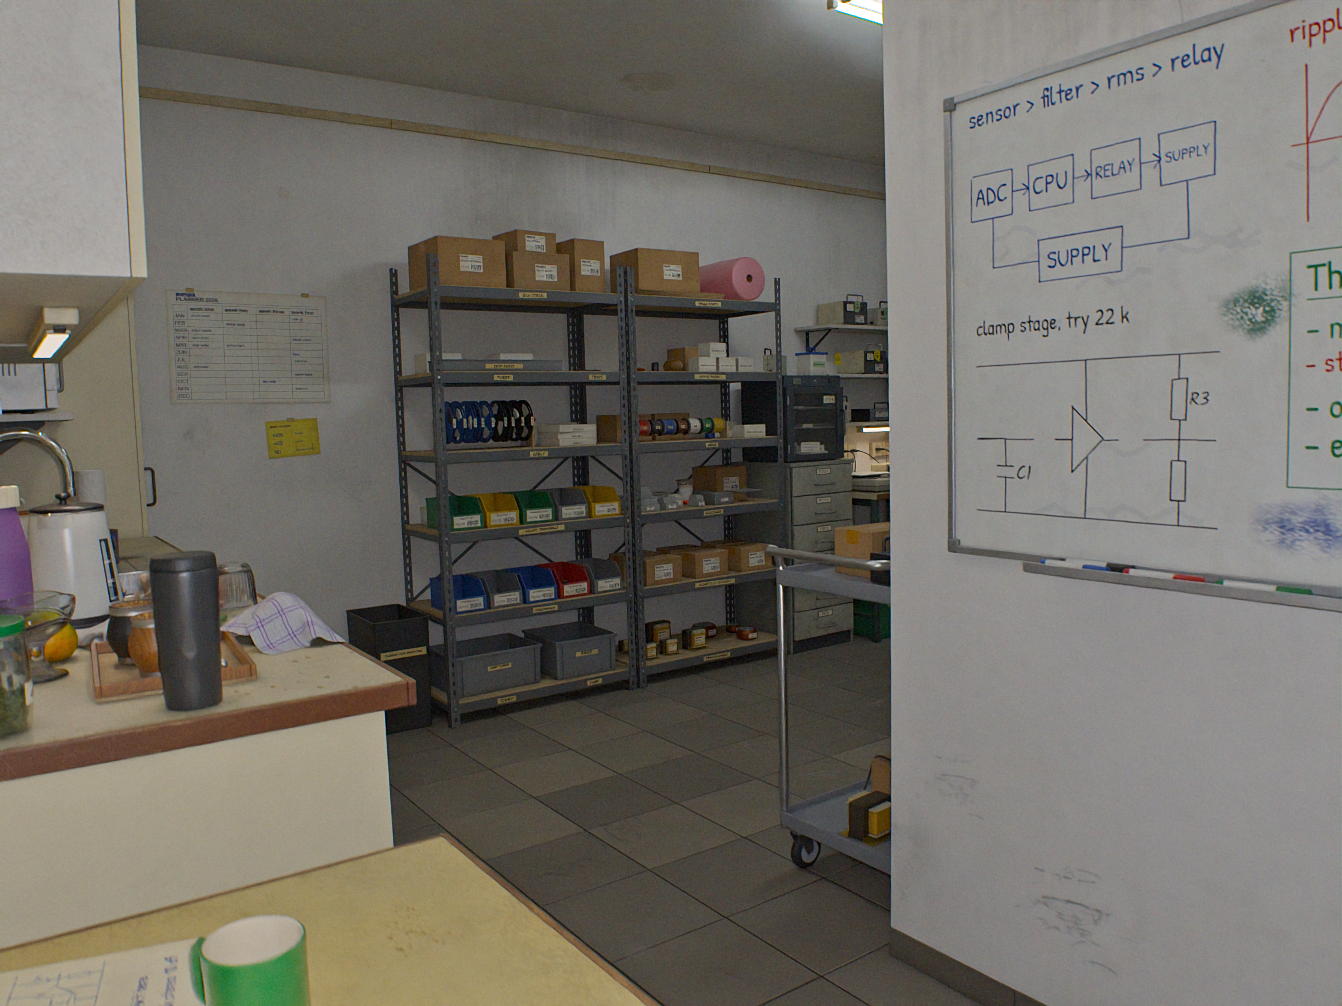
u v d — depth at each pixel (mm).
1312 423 1437
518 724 4052
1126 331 1667
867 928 2361
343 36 3652
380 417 4247
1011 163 1823
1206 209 1539
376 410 4236
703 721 4027
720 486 5027
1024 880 1929
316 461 4100
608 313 4852
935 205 1986
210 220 3804
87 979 859
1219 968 1614
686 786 3322
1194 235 1558
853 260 5834
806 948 2280
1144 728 1703
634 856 2799
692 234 5147
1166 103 1575
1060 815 1853
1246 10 1453
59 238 1063
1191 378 1582
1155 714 1684
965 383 1950
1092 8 1674
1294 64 1412
